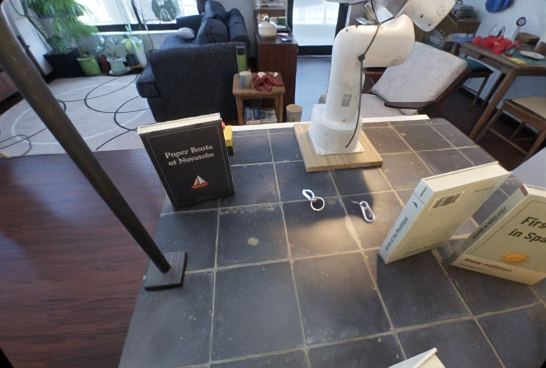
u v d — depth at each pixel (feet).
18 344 3.161
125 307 3.568
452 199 1.024
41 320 3.409
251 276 1.314
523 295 1.236
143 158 6.178
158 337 1.095
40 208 4.938
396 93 5.713
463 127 7.462
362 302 1.216
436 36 9.810
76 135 0.685
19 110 8.002
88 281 3.844
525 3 6.811
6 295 3.642
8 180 5.542
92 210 4.916
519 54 5.616
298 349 1.067
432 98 5.104
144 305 1.196
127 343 1.076
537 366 0.991
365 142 2.155
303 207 1.675
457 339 1.094
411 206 1.067
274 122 6.287
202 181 1.567
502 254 1.184
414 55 5.503
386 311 1.184
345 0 1.830
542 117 5.125
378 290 1.260
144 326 1.127
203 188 1.610
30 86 0.560
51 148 6.422
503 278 1.305
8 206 4.965
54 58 9.550
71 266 4.025
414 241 1.249
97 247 4.296
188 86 6.543
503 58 5.350
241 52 5.558
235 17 7.720
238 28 6.665
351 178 1.894
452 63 4.784
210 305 1.201
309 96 8.921
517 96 7.374
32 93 0.569
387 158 2.084
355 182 1.861
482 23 8.318
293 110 7.180
